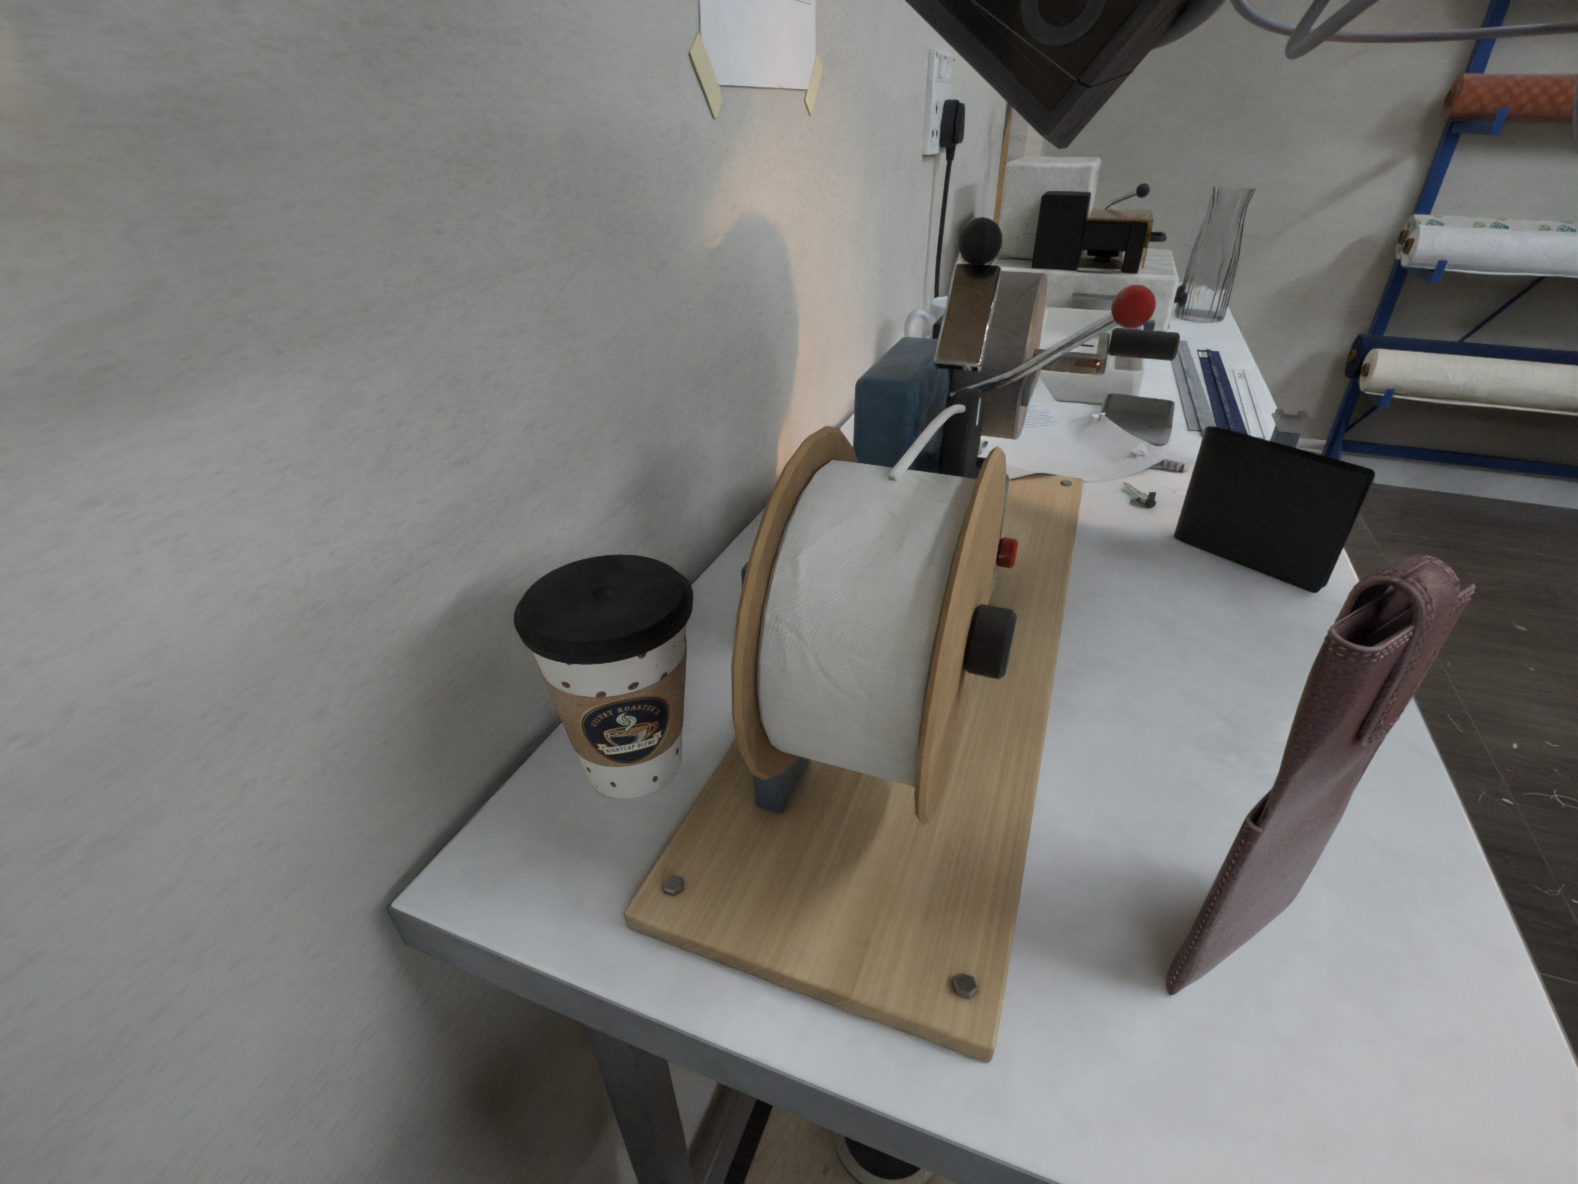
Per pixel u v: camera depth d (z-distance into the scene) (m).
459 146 0.310
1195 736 0.423
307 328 0.265
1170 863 0.351
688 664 0.488
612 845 0.366
